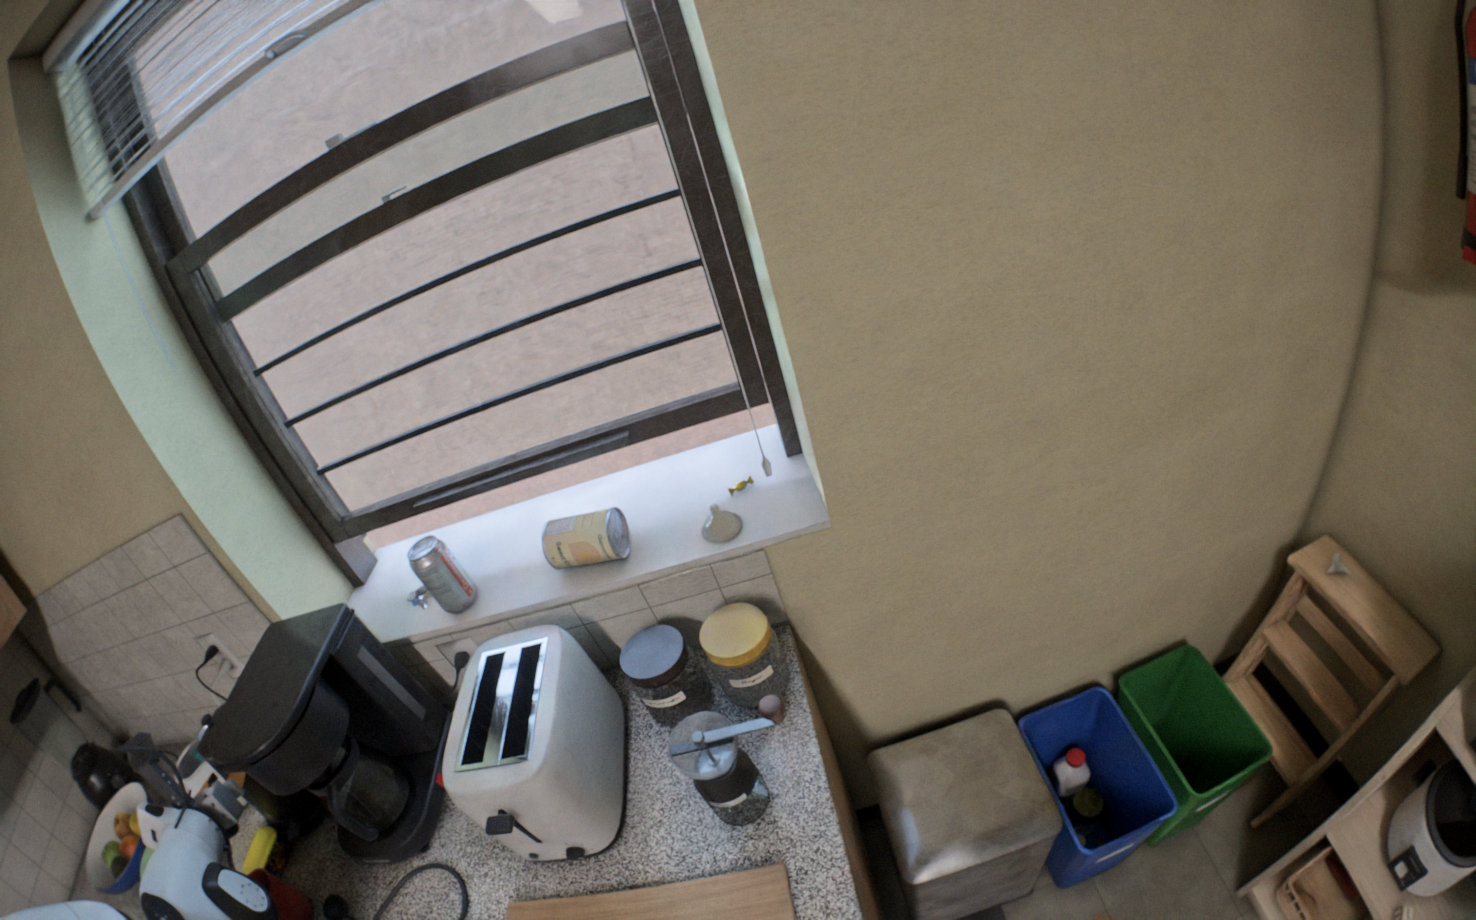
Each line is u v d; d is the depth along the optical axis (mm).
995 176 568
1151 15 470
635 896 557
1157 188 590
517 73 587
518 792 530
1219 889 919
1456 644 597
